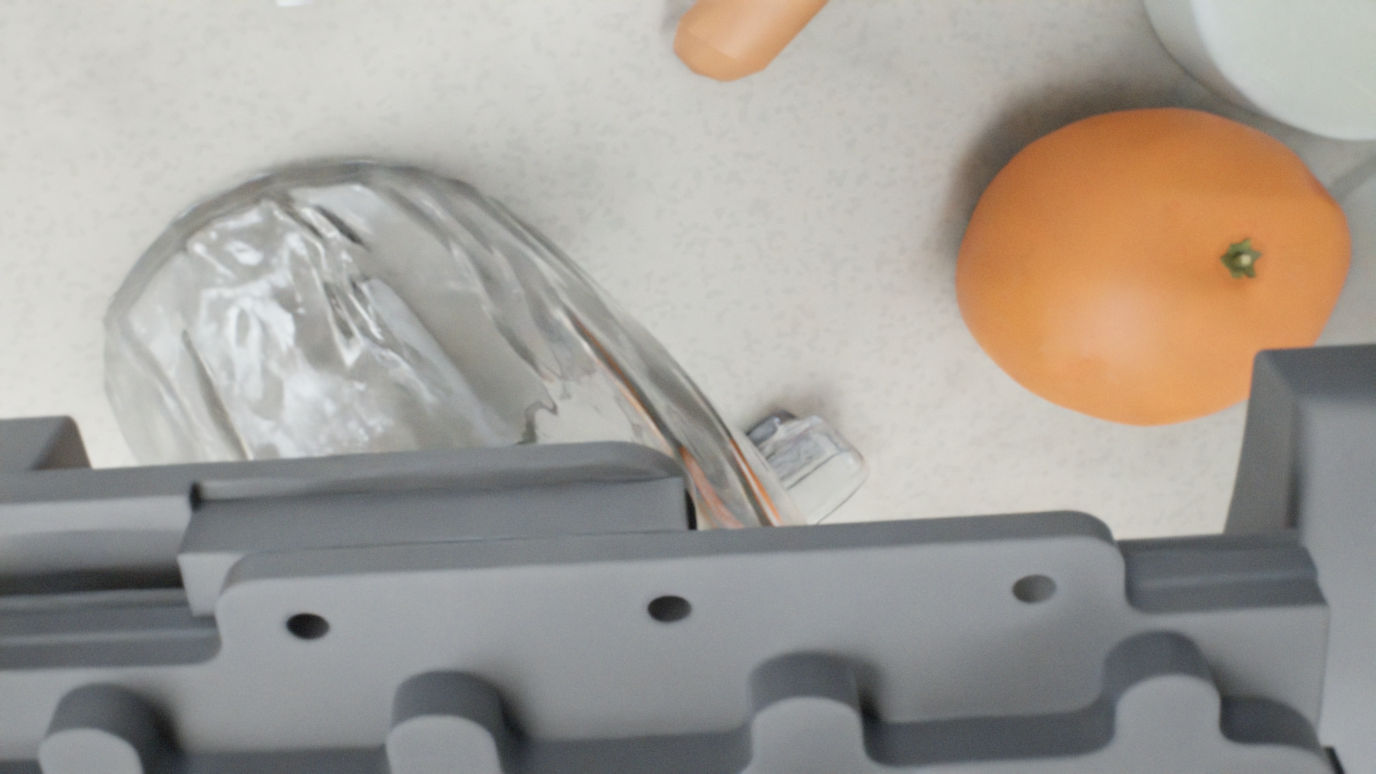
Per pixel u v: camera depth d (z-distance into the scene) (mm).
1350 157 475
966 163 451
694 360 452
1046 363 428
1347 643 166
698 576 141
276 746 147
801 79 435
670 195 437
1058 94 451
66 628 148
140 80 402
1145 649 141
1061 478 485
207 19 401
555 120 426
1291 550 148
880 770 142
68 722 141
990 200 433
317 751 147
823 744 141
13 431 163
